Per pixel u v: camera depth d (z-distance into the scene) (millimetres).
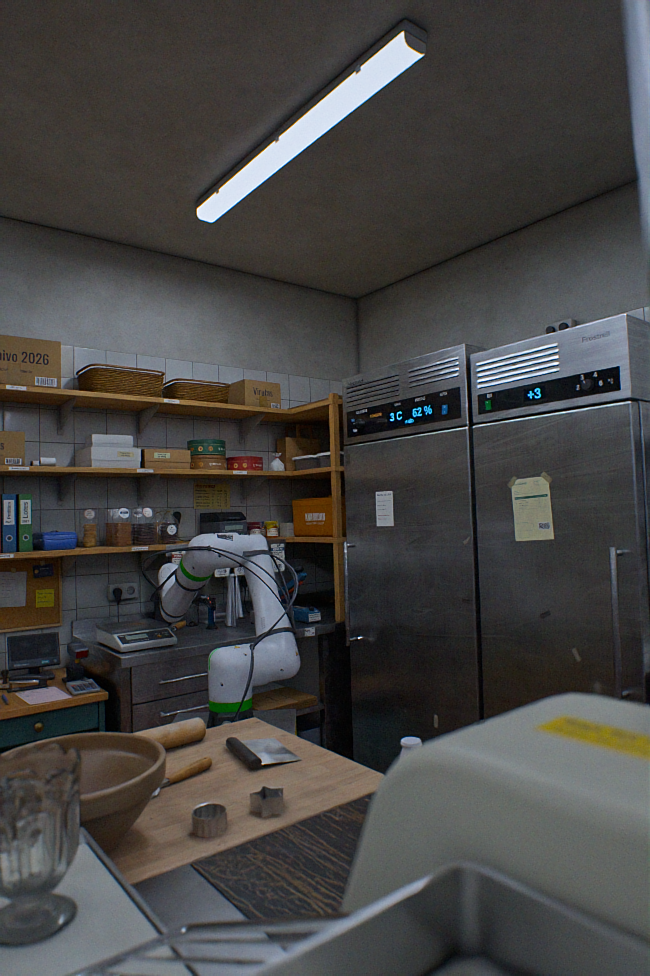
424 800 309
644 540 1858
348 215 2838
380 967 248
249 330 3473
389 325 3738
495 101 2047
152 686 2387
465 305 3285
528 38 1760
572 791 253
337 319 3868
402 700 2601
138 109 2032
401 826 322
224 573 2961
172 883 853
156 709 2391
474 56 1832
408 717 2573
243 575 3310
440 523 2446
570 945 240
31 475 2690
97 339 2950
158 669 2406
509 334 3068
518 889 259
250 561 2026
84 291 2924
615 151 2351
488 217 2890
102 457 2683
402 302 3653
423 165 2434
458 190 2635
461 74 1912
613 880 232
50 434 2793
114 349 2999
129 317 3053
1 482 2658
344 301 3912
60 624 2752
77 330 2895
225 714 1893
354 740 2839
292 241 3095
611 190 2660
